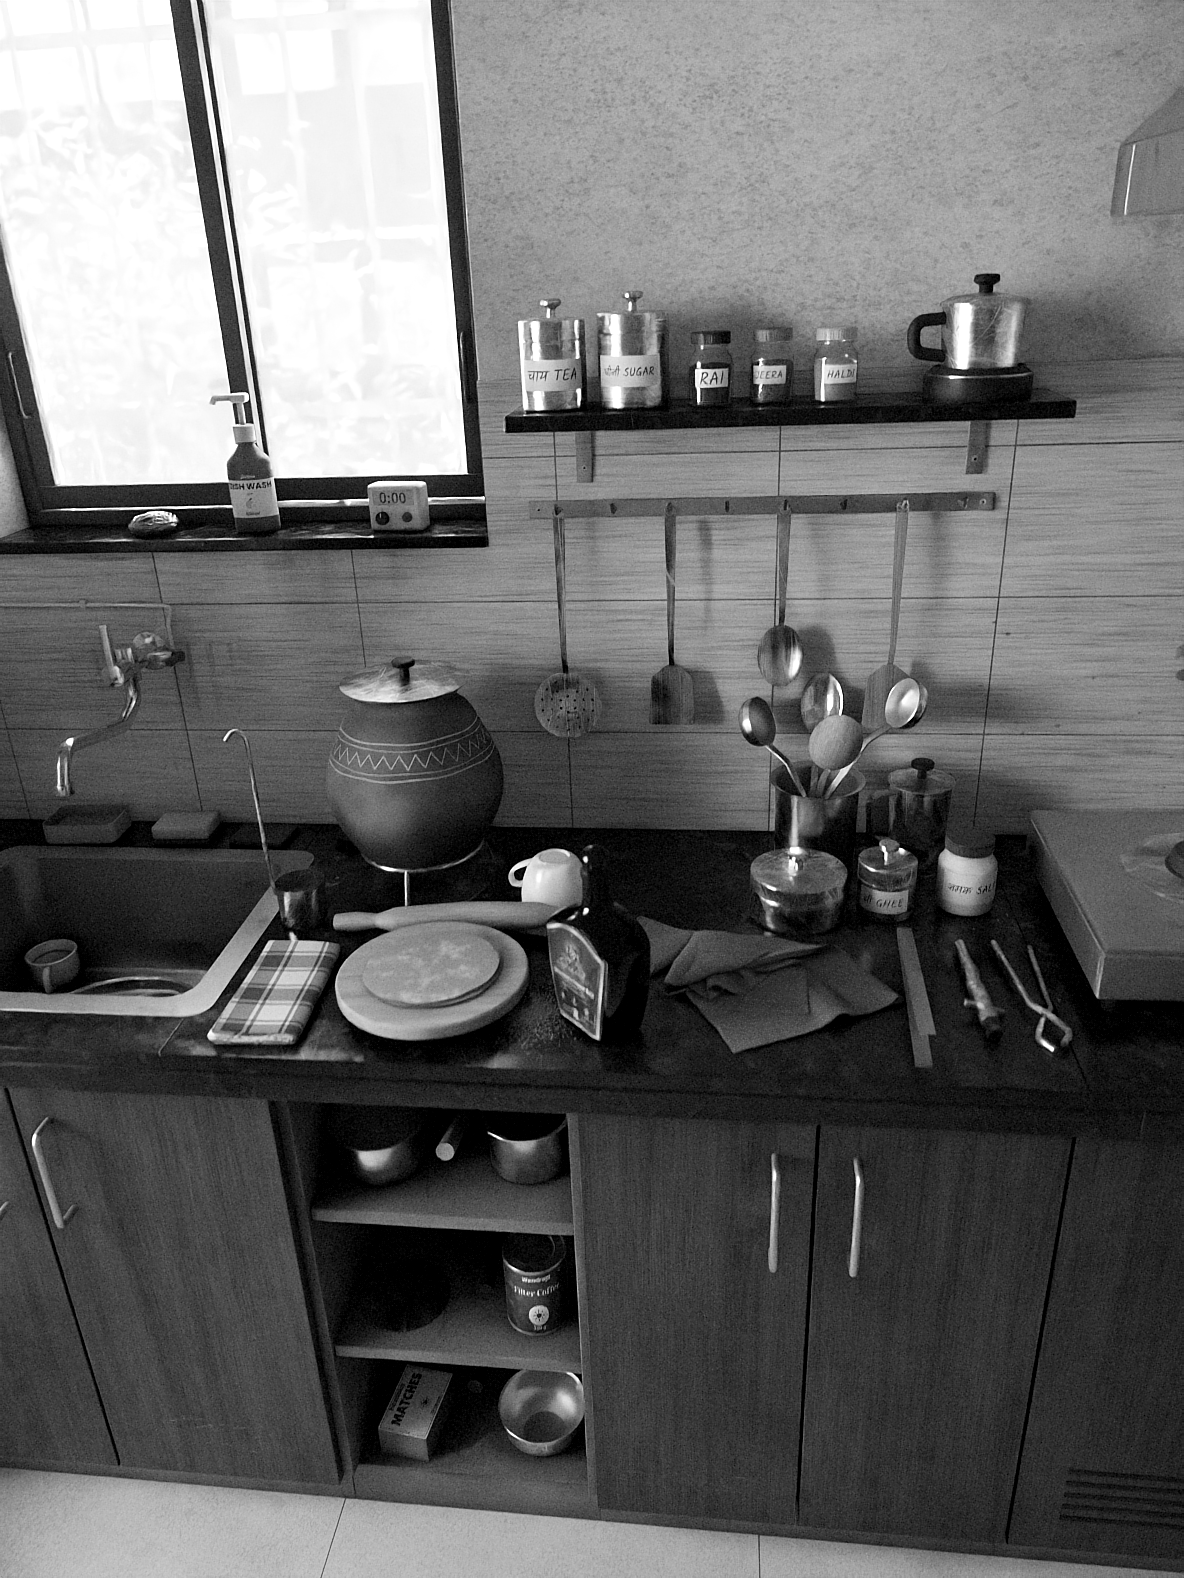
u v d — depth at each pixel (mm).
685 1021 1335
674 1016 1345
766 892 1487
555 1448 1640
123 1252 1493
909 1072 1236
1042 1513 1494
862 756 1700
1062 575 1560
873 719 1644
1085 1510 1481
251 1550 1645
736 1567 1596
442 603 1678
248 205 1630
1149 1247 1296
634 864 1688
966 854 1488
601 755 1749
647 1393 1487
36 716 1835
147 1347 1564
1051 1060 1245
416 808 1511
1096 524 1528
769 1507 1550
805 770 1664
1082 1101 1201
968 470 1516
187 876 1768
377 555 1660
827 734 1455
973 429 1494
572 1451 1675
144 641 1745
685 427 1398
